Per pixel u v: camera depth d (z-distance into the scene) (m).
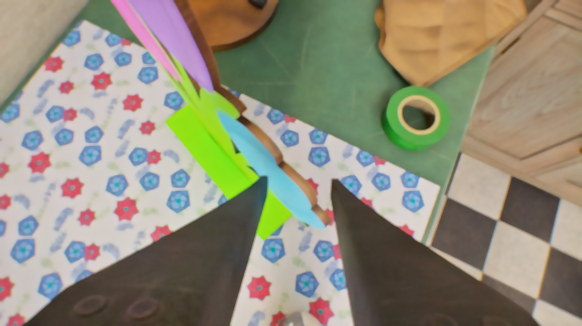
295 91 0.330
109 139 0.305
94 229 0.281
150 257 0.067
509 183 1.201
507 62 0.736
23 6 0.296
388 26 0.332
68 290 0.055
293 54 0.342
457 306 0.054
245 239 0.091
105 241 0.278
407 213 0.295
